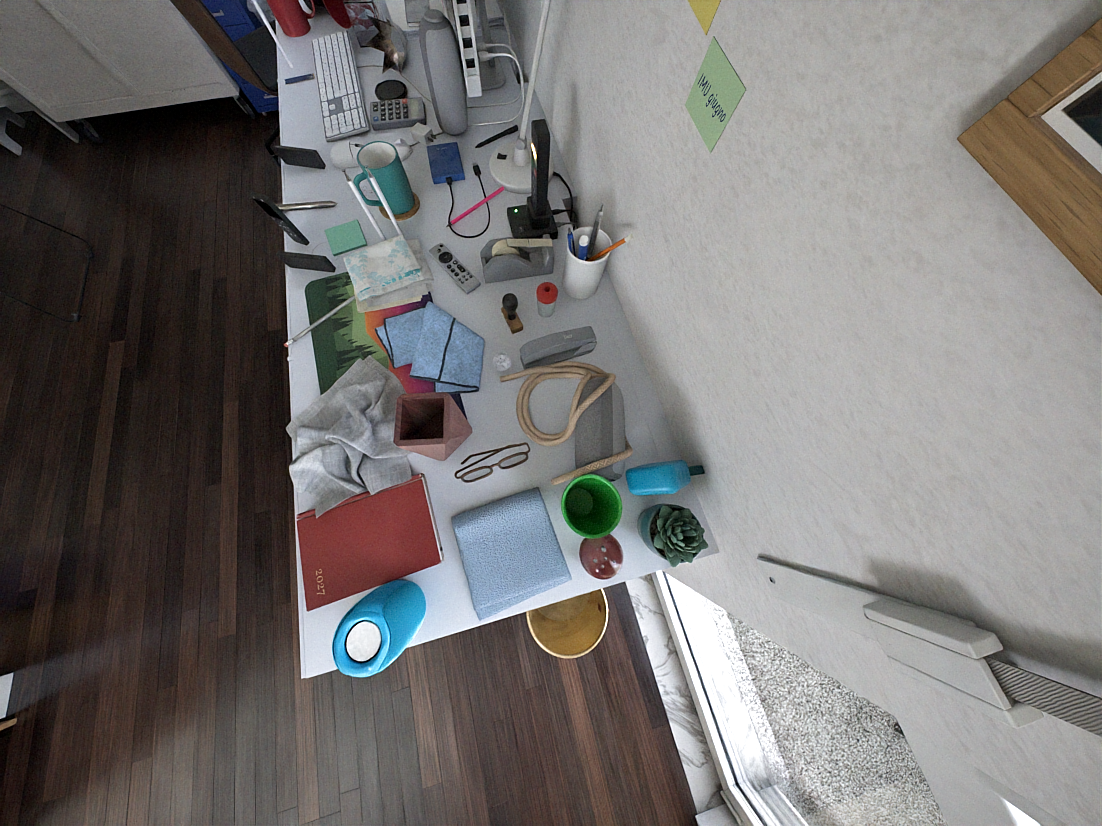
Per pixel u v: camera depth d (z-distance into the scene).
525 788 0.955
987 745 0.201
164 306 1.436
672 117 0.335
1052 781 0.176
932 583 0.209
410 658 1.050
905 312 0.188
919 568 0.214
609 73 0.430
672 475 0.382
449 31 0.552
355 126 0.690
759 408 0.317
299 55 0.782
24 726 0.986
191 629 1.067
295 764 0.966
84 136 1.750
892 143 0.175
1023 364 0.150
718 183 0.298
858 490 0.241
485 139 0.702
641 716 1.011
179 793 0.944
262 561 1.131
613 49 0.407
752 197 0.267
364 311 0.562
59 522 1.162
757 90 0.241
